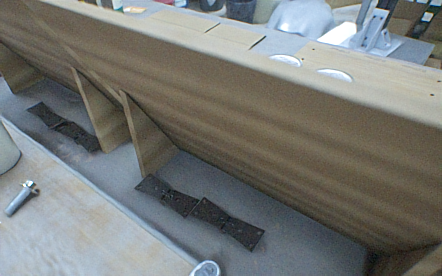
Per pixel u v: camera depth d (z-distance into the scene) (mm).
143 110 408
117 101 463
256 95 171
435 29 1651
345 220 313
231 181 474
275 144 227
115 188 481
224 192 460
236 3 2451
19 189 413
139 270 321
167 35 174
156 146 465
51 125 586
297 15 2380
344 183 217
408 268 241
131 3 1070
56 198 398
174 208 428
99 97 464
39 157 455
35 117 631
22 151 467
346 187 222
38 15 282
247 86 167
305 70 135
